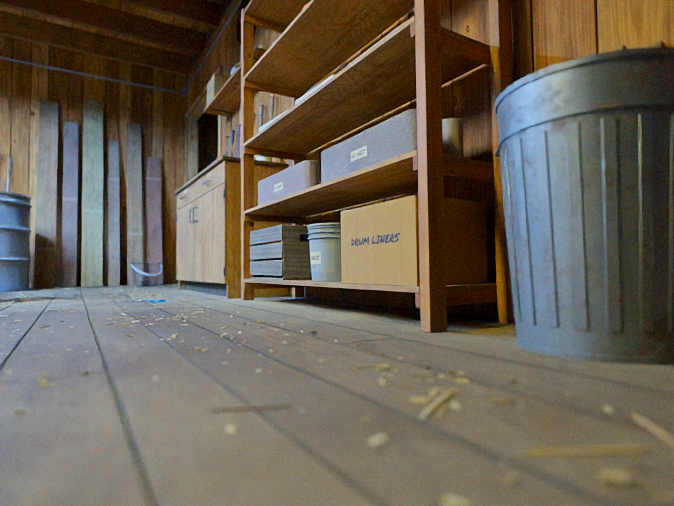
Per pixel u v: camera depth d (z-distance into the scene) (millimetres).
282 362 804
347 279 1512
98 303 2292
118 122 5199
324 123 2042
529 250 869
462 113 1568
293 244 2028
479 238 1351
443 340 1018
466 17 1558
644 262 748
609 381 647
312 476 358
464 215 1319
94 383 663
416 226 1215
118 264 4879
